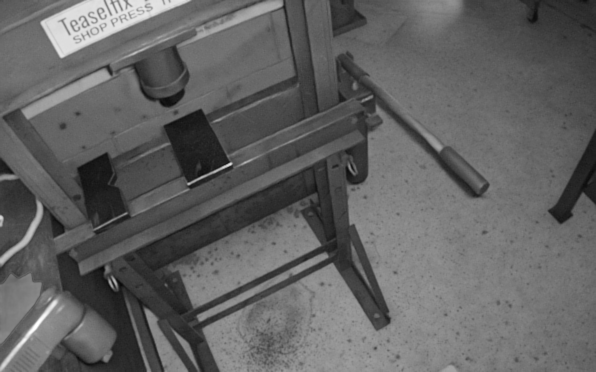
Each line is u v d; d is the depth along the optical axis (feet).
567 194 5.736
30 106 3.857
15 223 3.604
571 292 5.441
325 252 6.372
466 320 5.481
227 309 5.445
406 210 6.603
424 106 7.824
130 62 2.407
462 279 5.827
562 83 7.763
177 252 6.463
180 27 2.410
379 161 7.219
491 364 5.087
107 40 2.361
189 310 6.063
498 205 6.423
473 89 7.933
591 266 5.602
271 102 3.827
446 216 6.445
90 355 2.149
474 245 6.099
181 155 3.436
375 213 6.647
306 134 3.493
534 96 7.647
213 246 6.674
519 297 5.539
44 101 3.898
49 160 3.130
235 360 5.585
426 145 7.288
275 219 6.820
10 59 2.144
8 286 3.199
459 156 2.763
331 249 6.139
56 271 3.250
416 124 3.037
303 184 6.705
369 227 6.519
